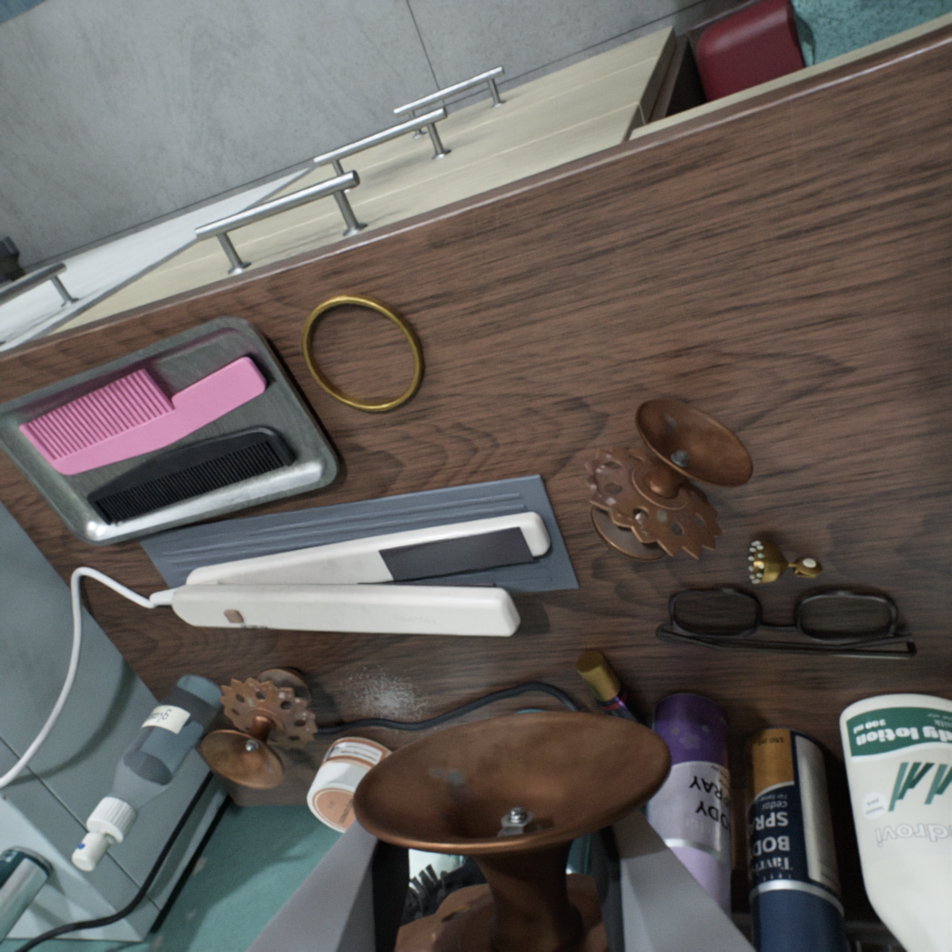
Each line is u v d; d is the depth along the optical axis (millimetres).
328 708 625
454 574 508
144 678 664
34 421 518
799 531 429
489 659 548
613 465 435
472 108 950
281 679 584
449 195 512
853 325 363
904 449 389
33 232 1346
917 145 319
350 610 458
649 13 954
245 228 767
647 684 522
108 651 669
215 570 546
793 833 451
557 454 441
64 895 641
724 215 351
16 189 1309
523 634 526
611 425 422
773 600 459
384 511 492
